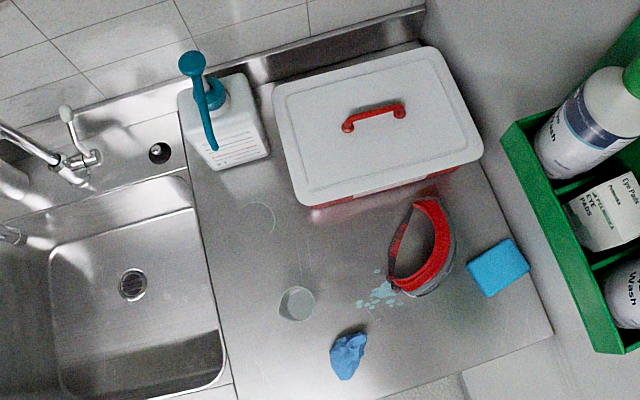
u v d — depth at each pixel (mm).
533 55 529
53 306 952
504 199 727
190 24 704
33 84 723
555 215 416
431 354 661
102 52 704
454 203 758
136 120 895
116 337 909
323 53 862
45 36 635
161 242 988
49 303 951
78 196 855
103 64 731
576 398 612
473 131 701
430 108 728
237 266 761
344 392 654
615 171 414
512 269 676
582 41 431
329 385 662
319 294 724
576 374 601
